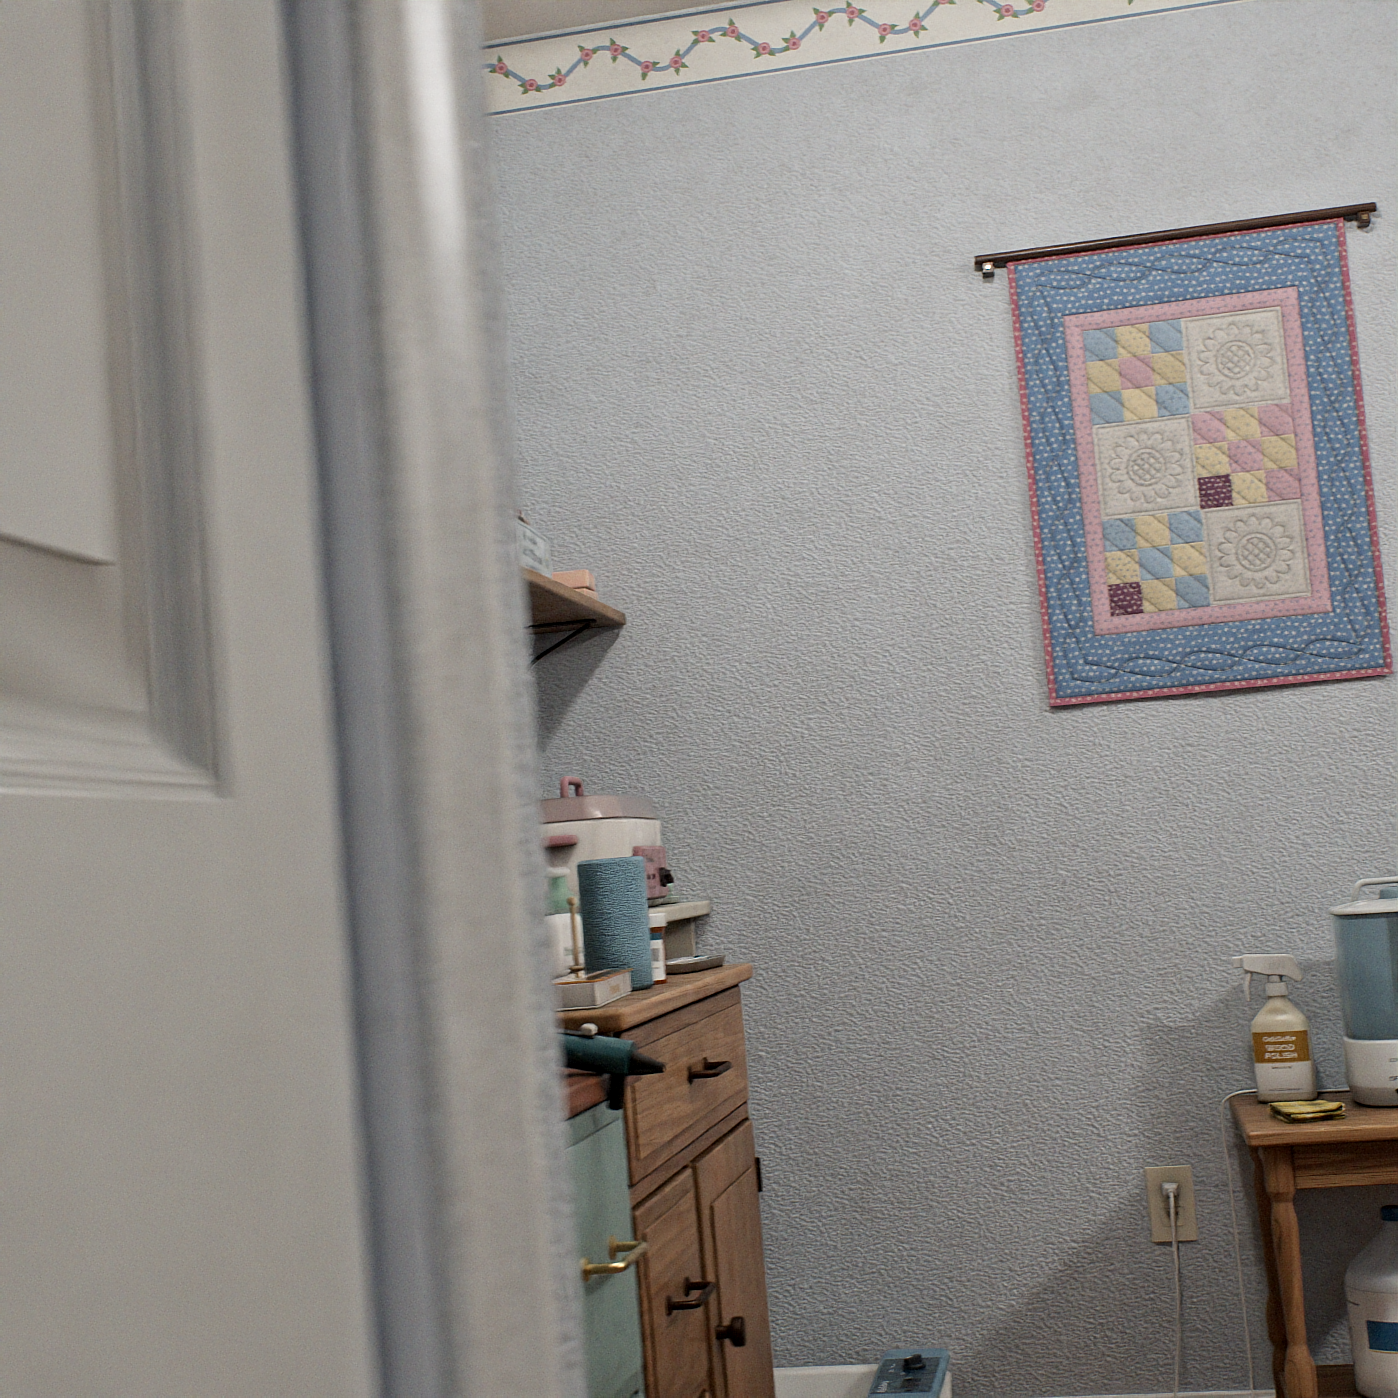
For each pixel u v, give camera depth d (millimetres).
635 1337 1869
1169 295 3268
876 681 3329
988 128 3352
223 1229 479
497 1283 595
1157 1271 3188
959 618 3310
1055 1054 3238
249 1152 497
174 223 514
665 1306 2131
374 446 595
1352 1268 2917
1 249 425
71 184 459
